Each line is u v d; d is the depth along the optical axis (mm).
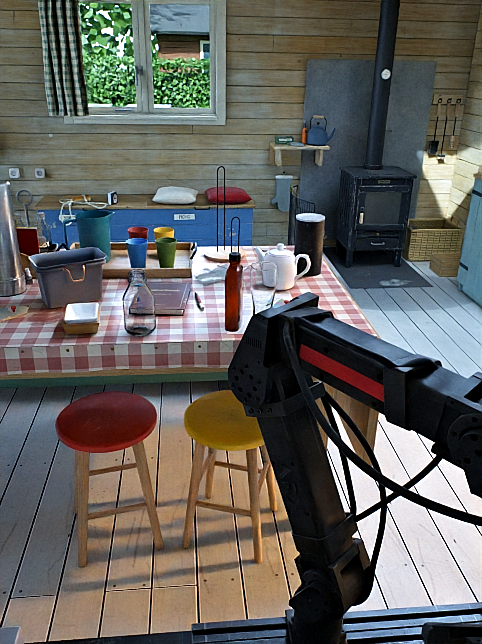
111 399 1825
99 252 1784
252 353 604
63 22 3908
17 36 4044
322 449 657
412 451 2340
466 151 4539
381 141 4243
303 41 4242
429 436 500
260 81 4325
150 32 4146
